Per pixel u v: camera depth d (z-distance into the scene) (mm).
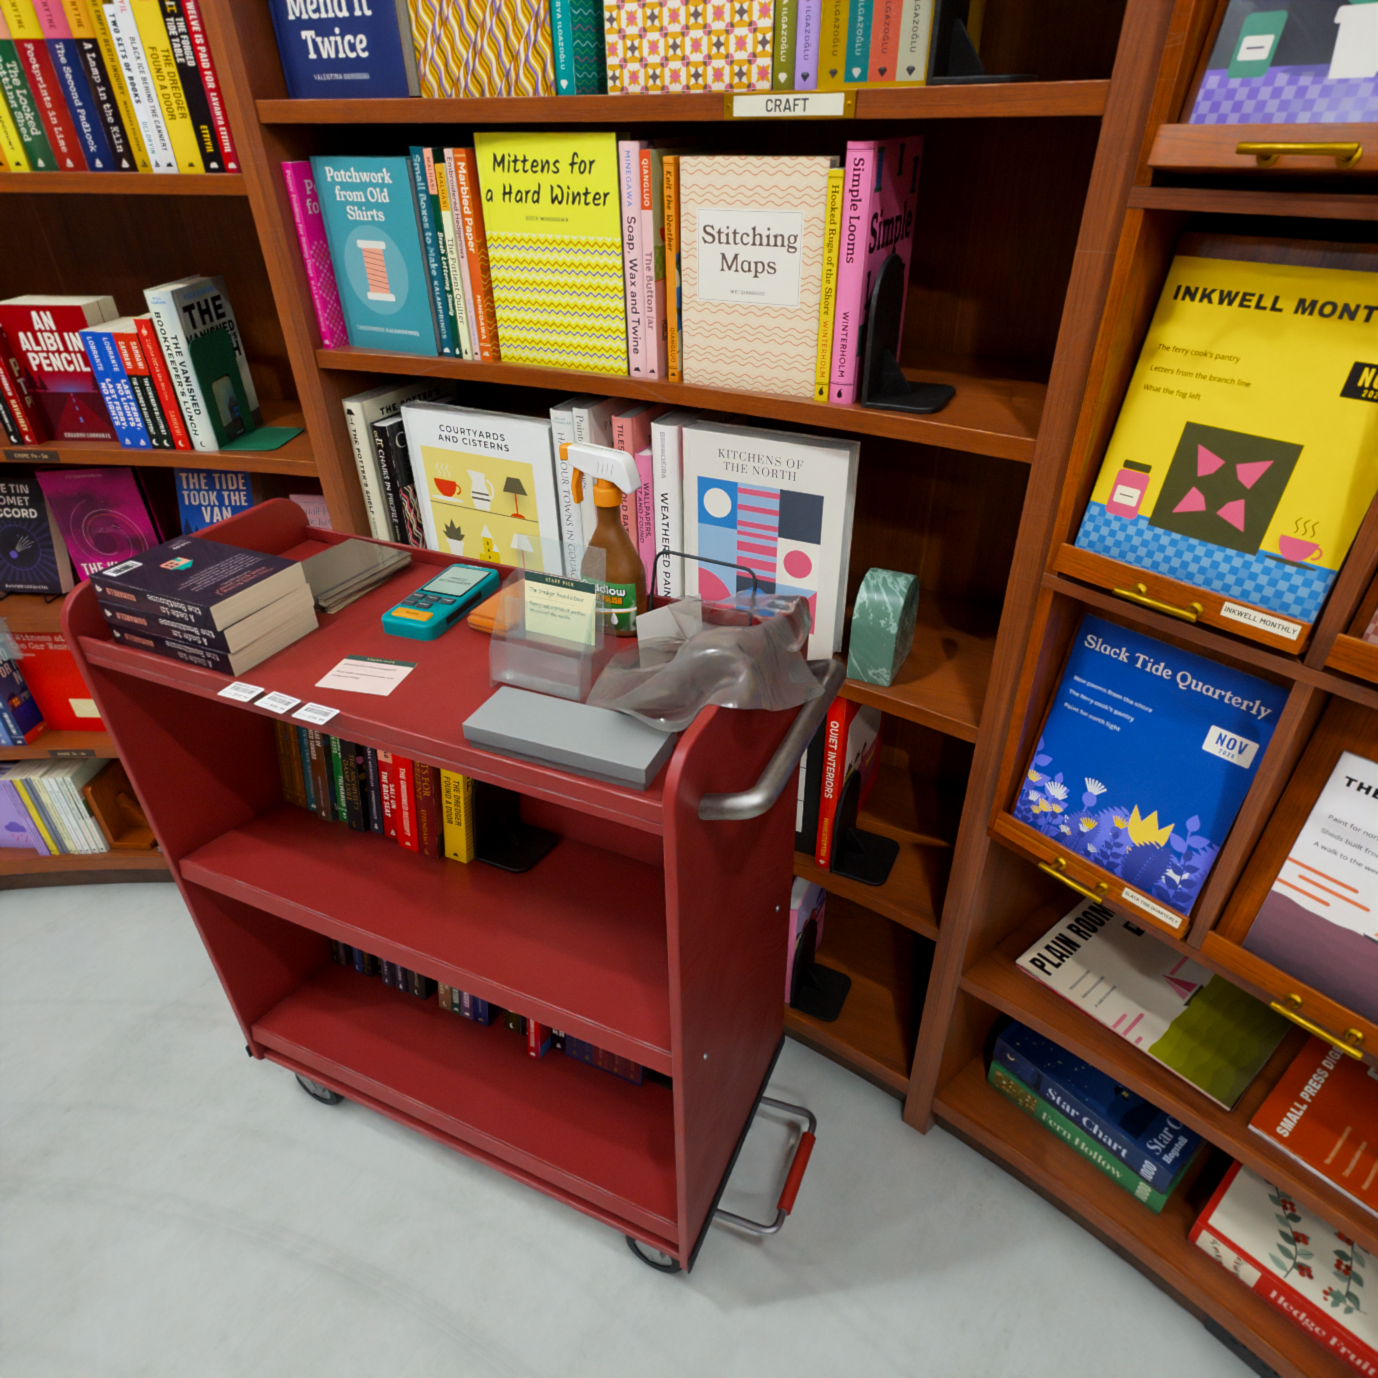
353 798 1329
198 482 1631
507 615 1092
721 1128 1216
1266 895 897
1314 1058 1170
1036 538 940
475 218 1130
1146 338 817
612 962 1120
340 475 1385
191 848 1279
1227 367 774
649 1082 1401
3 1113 1577
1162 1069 1171
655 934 1173
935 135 1108
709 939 962
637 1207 1212
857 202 914
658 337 1106
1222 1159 1370
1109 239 784
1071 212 1083
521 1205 1427
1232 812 902
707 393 1089
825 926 1762
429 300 1210
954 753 1534
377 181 1154
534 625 1008
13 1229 1415
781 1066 1624
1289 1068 1158
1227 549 797
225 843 1304
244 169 1173
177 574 1045
